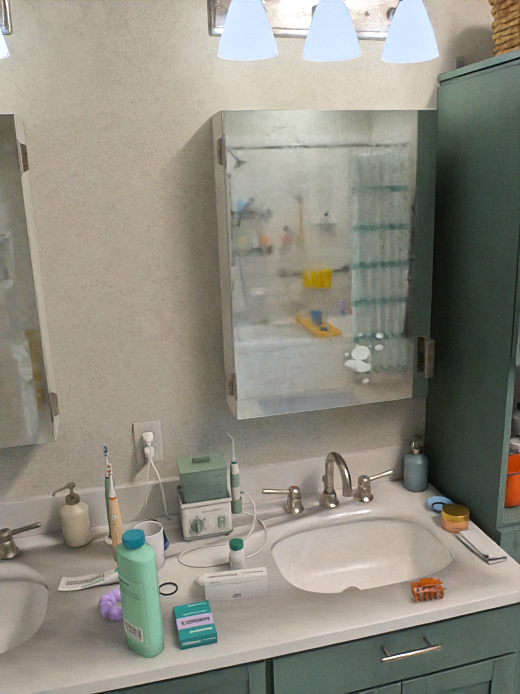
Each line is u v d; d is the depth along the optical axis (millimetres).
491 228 1380
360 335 1505
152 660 1130
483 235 1412
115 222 1434
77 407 1522
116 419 1554
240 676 1190
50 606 1286
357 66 1479
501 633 1334
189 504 1475
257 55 1352
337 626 1203
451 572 1354
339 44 1281
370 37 1451
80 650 1159
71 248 1425
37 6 1284
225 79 1414
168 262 1488
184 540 1516
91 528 1581
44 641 1184
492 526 1487
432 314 1679
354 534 1637
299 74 1451
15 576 1420
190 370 1570
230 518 1515
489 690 1380
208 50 1389
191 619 1202
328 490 1645
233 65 1410
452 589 1298
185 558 1442
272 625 1212
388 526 1641
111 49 1340
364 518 1626
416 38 1323
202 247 1499
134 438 1573
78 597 1313
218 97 1420
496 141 1329
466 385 1545
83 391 1516
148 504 1611
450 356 1608
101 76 1349
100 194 1411
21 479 1533
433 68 1526
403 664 1286
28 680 1088
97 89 1353
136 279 1479
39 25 1294
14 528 1538
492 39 1426
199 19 1368
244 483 1665
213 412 1614
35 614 1438
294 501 1618
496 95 1311
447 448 1668
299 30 1407
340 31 1282
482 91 1358
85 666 1119
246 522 1588
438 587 1289
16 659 1139
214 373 1587
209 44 1386
